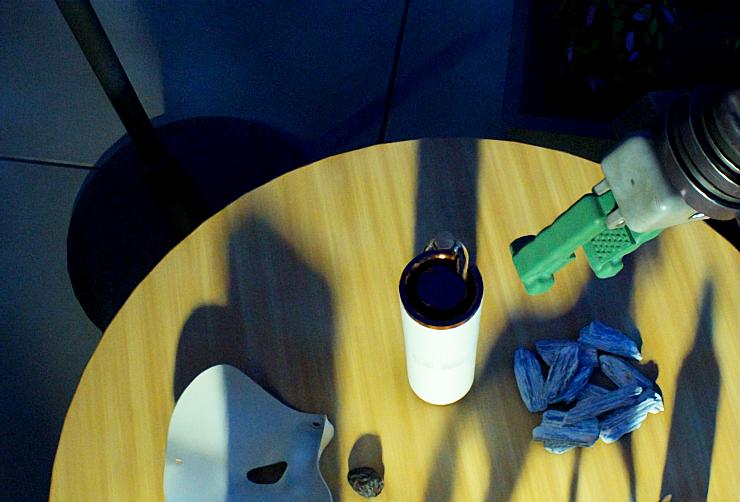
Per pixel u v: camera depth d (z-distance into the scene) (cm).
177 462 77.0
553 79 134.2
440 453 75.7
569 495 73.3
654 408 75.4
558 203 85.0
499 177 86.7
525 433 75.9
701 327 78.6
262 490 74.6
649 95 47.9
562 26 138.4
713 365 77.0
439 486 74.5
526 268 54.6
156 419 78.8
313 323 81.7
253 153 170.0
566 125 125.6
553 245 51.9
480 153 88.0
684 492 72.5
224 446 76.5
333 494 74.9
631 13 118.6
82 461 77.6
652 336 78.7
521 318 80.4
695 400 75.8
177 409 75.2
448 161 87.9
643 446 74.5
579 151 130.2
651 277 81.1
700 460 73.5
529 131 127.5
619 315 79.8
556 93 133.1
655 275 81.1
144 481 76.5
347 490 75.0
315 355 80.4
